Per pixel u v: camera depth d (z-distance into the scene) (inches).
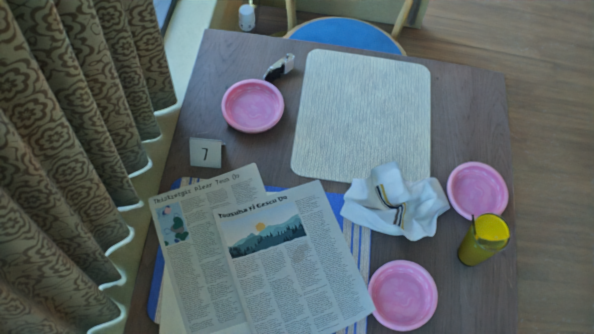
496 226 35.38
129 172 47.47
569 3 93.85
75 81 30.78
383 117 44.11
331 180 41.34
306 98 44.64
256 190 40.49
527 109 81.29
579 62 86.82
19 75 24.60
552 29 90.12
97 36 32.73
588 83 84.71
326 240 38.90
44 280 30.42
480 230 35.20
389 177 39.79
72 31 31.21
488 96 45.88
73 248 35.37
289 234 38.97
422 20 85.52
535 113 81.02
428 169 42.02
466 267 38.44
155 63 45.26
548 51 87.47
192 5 58.10
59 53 28.37
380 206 39.04
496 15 90.68
